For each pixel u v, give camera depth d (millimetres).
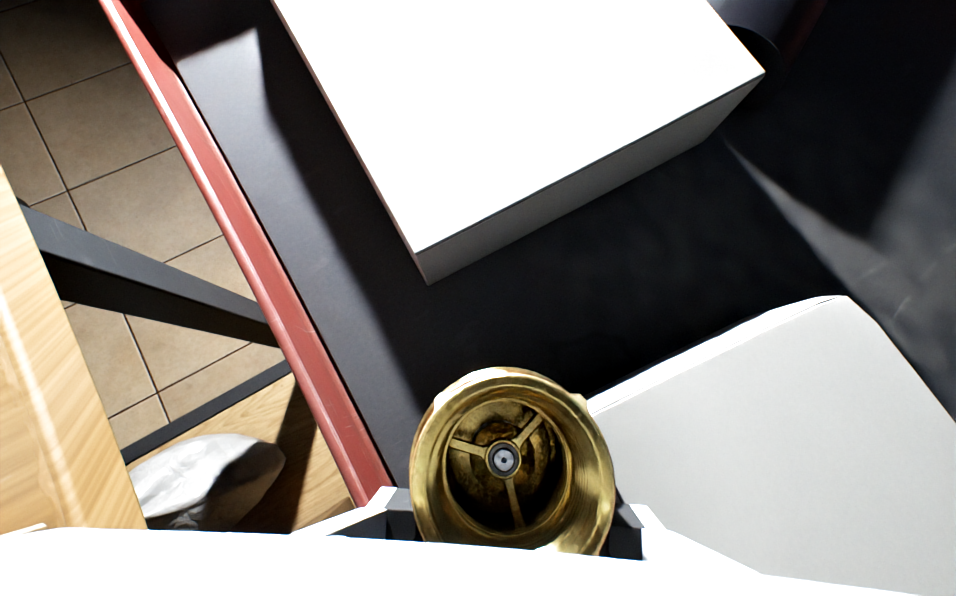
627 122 181
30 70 1182
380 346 206
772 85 222
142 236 1069
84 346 1001
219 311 448
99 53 1200
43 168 1112
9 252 210
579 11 196
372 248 219
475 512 152
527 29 193
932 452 143
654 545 102
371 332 208
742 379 148
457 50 190
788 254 220
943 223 224
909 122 239
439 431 102
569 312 211
